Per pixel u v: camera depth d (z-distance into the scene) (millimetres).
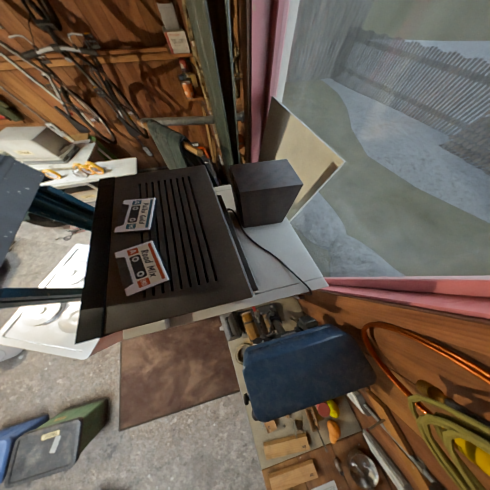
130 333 336
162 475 1195
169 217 238
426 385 233
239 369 825
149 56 1585
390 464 531
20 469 1048
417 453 389
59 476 1192
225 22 301
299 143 464
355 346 381
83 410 1289
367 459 667
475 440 147
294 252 451
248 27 395
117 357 1556
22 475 1035
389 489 636
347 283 491
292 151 508
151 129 571
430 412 276
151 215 226
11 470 1043
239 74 537
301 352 375
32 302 254
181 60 1603
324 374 355
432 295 259
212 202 251
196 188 267
